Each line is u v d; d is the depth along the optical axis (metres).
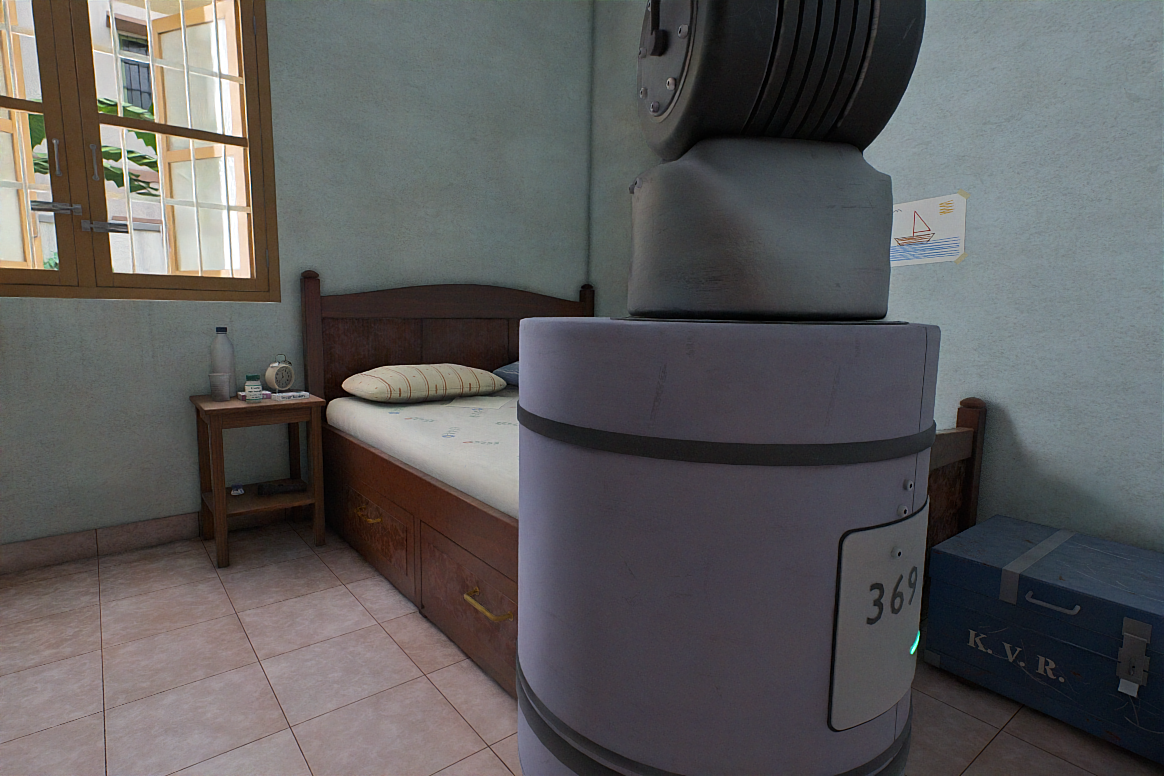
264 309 2.427
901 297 2.109
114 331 2.147
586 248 3.387
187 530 2.338
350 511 2.194
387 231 2.694
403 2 2.635
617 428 0.344
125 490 2.215
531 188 3.127
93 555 2.172
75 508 2.135
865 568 0.339
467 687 1.446
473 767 1.198
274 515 2.523
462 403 2.388
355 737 1.277
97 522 2.176
